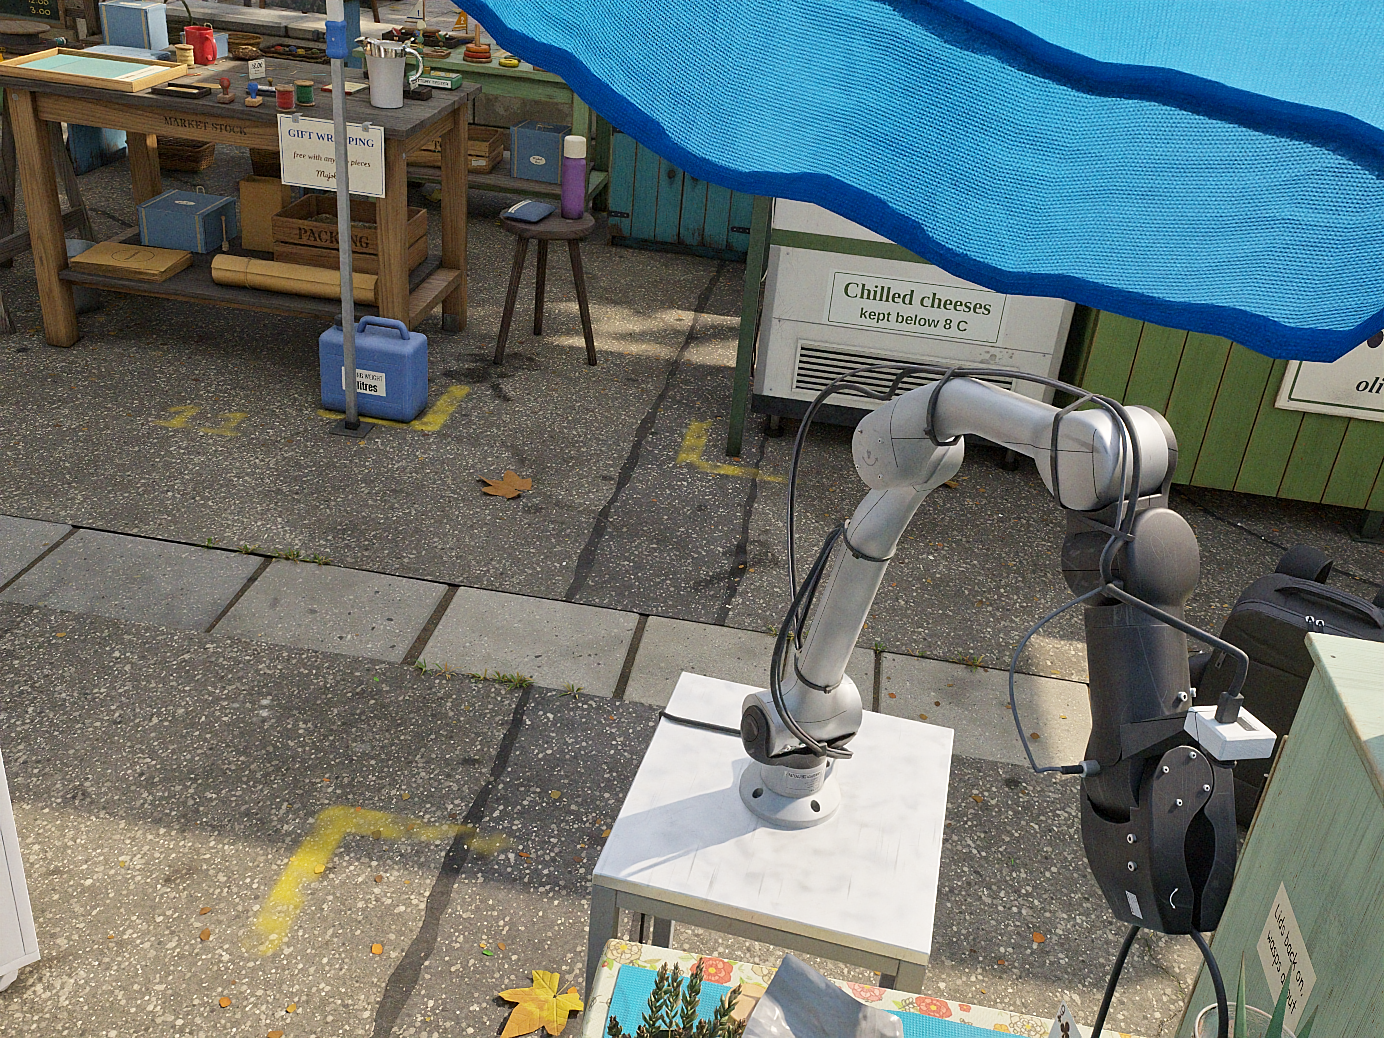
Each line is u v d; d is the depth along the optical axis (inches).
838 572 47.49
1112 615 35.21
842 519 139.69
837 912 49.31
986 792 102.01
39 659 106.72
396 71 148.04
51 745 97.75
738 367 145.90
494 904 87.49
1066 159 27.16
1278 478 143.34
